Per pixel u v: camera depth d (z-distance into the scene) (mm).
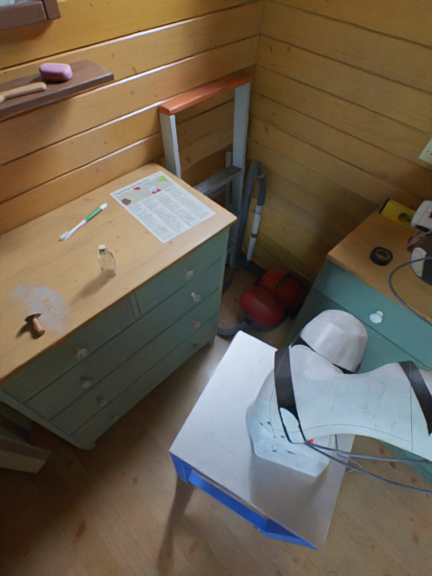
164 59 970
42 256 894
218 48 1086
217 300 1364
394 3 868
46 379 839
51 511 1269
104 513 1270
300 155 1340
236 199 1608
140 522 1256
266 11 1113
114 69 884
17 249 907
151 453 1398
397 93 978
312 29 1043
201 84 1126
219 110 1264
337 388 441
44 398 886
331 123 1173
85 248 916
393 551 1226
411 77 932
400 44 907
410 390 397
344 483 1353
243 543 1228
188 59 1028
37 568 1169
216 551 1212
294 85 1191
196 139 1271
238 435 792
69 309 797
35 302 806
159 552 1205
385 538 1249
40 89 702
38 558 1186
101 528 1242
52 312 790
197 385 1578
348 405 432
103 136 982
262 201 1553
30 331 759
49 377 843
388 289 912
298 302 1880
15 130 804
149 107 1035
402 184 1117
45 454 1130
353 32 970
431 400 379
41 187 941
